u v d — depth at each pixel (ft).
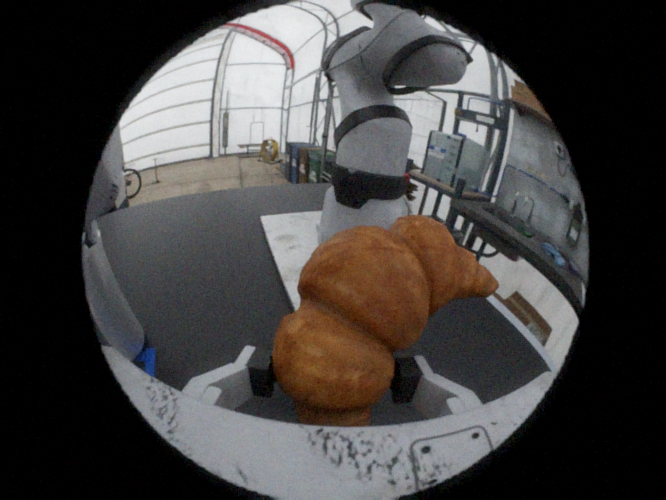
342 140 0.929
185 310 0.752
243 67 16.206
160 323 0.658
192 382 0.177
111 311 0.367
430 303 0.285
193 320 0.723
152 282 0.829
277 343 0.248
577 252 1.871
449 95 5.124
